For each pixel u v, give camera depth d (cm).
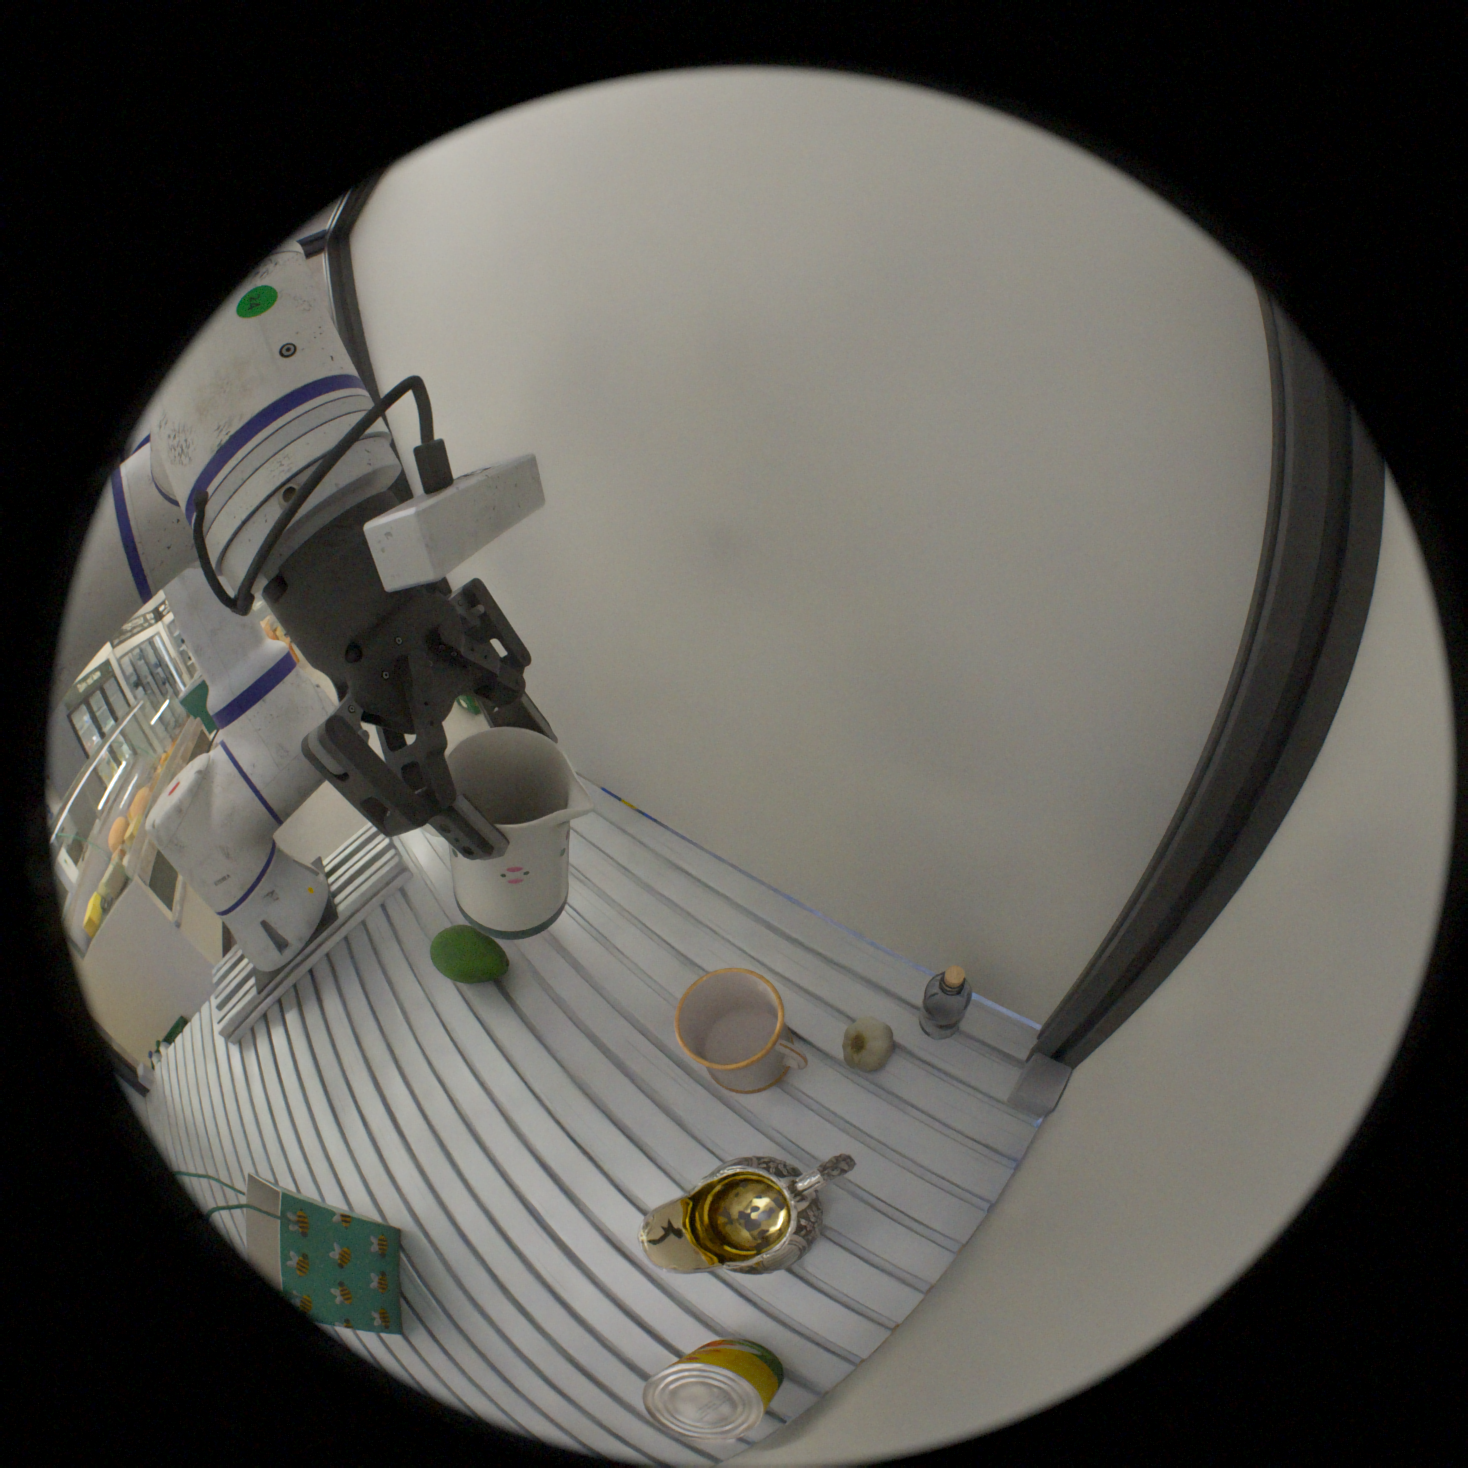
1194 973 17.5
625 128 11.6
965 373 15.7
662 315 21.5
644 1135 37.9
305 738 15.3
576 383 28.7
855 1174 32.9
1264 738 12.5
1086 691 20.9
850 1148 34.7
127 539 9.7
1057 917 30.4
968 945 39.2
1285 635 10.2
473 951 49.3
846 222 13.1
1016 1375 6.1
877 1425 8.3
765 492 26.1
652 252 18.6
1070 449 15.1
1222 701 15.8
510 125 11.4
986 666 24.0
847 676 30.9
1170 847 18.9
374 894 63.6
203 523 10.2
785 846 49.3
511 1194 33.5
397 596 16.7
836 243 14.2
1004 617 21.8
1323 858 8.9
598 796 74.4
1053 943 32.1
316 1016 49.4
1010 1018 40.2
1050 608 19.9
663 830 66.8
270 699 48.4
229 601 13.2
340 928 59.3
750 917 55.8
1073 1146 20.8
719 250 16.9
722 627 35.7
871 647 28.3
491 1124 39.1
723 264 17.5
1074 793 24.5
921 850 36.1
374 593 15.9
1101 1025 27.3
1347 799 8.1
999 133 5.9
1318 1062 5.1
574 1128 38.8
